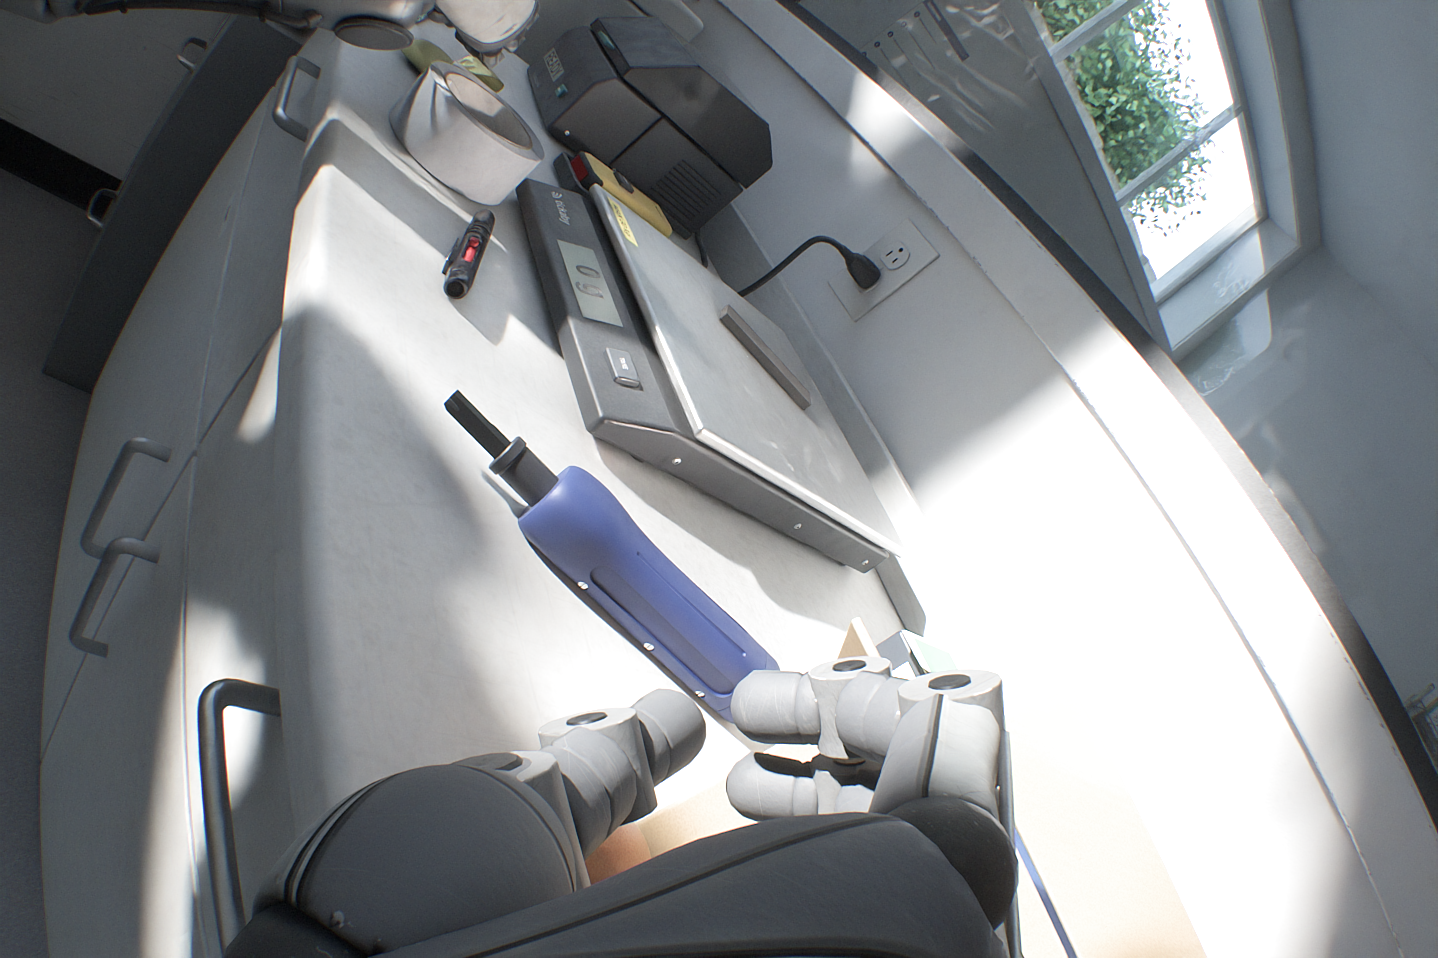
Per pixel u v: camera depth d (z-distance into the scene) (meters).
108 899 0.404
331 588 0.248
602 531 0.344
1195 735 0.543
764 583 0.523
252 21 0.810
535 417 0.423
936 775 0.094
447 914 0.063
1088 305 0.694
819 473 0.590
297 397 0.300
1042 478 0.690
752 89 1.105
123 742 0.430
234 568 0.357
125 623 0.486
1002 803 0.098
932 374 0.789
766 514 0.556
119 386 0.810
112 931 0.389
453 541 0.313
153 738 0.387
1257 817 0.489
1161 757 0.554
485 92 0.555
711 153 0.858
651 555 0.361
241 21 0.803
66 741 0.572
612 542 0.346
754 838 0.073
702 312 0.613
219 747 0.248
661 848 0.274
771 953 0.060
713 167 0.873
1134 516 0.628
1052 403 0.704
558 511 0.338
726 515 0.542
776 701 0.155
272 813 0.272
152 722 0.394
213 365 0.500
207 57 0.819
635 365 0.487
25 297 1.066
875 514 0.646
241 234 0.587
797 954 0.060
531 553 0.350
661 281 0.579
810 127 1.005
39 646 0.830
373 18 0.392
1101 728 0.592
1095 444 0.668
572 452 0.432
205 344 0.539
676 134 0.827
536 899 0.074
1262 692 0.519
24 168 1.136
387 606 0.264
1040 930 0.310
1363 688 0.467
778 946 0.060
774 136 1.041
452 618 0.287
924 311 0.817
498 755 0.114
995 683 0.124
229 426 0.428
